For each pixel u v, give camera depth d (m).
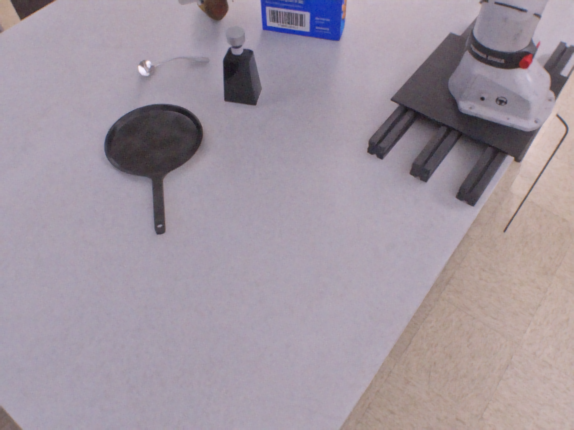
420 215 0.963
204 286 0.888
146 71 1.229
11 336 0.844
